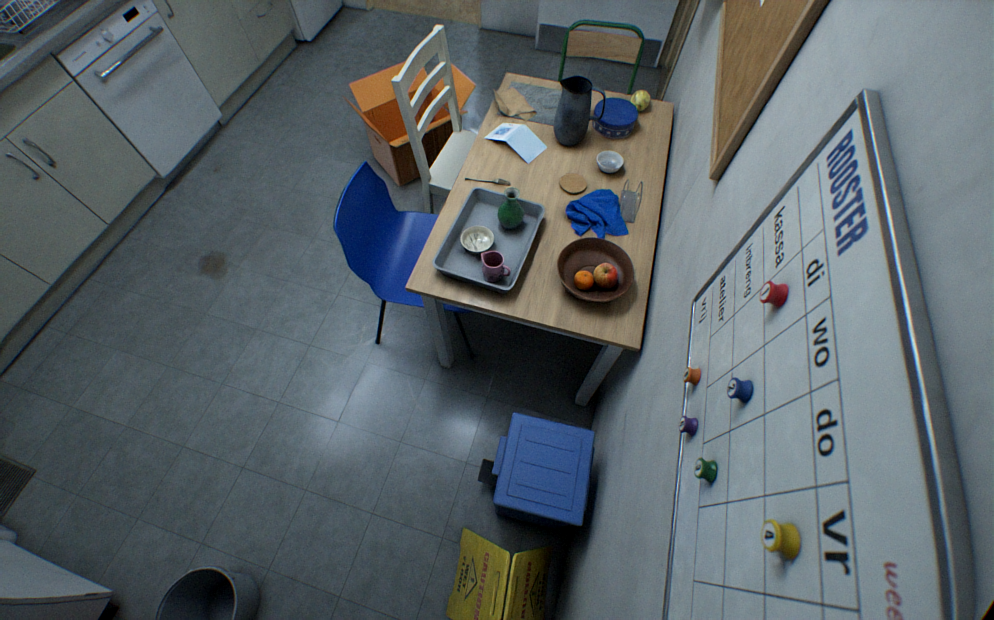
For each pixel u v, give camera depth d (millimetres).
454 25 3481
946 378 310
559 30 3137
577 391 1979
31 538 1680
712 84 1296
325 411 1935
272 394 1974
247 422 1910
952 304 321
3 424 1903
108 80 2091
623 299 1364
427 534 1692
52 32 1830
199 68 2546
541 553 1452
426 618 1557
